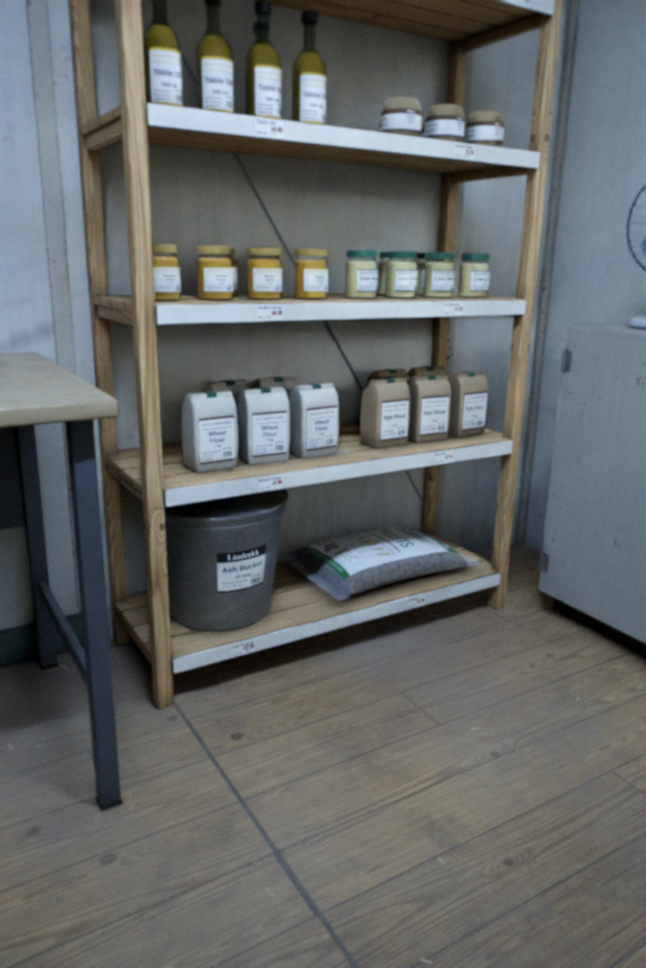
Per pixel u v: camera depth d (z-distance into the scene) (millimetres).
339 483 2137
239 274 1818
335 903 1128
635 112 2011
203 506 1647
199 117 1319
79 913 1103
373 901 1133
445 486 2356
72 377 1285
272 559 1725
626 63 2015
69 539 1768
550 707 1639
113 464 1659
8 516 1628
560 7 1671
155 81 1348
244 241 1803
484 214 2159
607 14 2044
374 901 1133
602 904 1136
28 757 1442
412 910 1119
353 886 1160
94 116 1526
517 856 1225
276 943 1061
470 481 2408
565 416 1897
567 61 2146
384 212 1984
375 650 1864
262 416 1626
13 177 1513
